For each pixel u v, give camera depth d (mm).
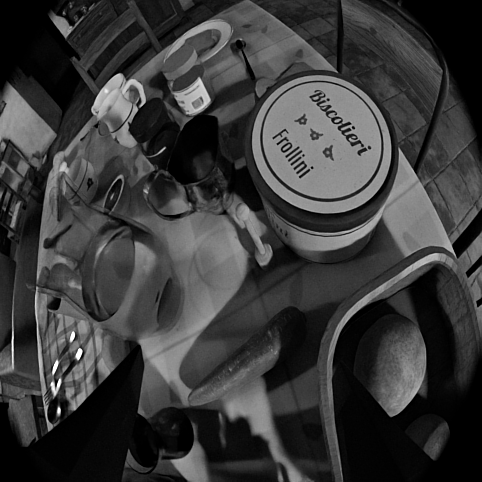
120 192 382
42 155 2873
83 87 2998
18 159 2591
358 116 211
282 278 293
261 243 264
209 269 330
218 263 328
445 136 918
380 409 67
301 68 371
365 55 1274
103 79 905
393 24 331
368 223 206
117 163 483
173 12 2076
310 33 1509
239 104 401
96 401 61
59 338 411
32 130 2472
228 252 327
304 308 274
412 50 320
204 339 305
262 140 241
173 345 317
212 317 309
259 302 294
